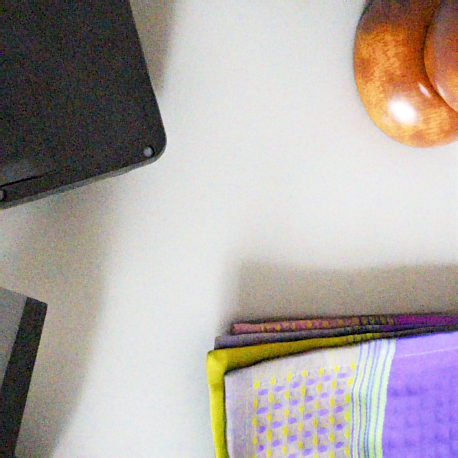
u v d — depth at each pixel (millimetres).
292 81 365
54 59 286
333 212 380
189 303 351
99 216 330
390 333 381
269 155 363
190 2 340
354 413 379
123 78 298
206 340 356
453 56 321
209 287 355
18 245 316
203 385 357
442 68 329
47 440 328
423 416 399
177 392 352
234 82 352
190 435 356
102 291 333
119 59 297
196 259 351
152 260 342
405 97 364
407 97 364
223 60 349
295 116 367
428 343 389
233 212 357
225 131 352
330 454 375
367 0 379
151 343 345
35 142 286
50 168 289
